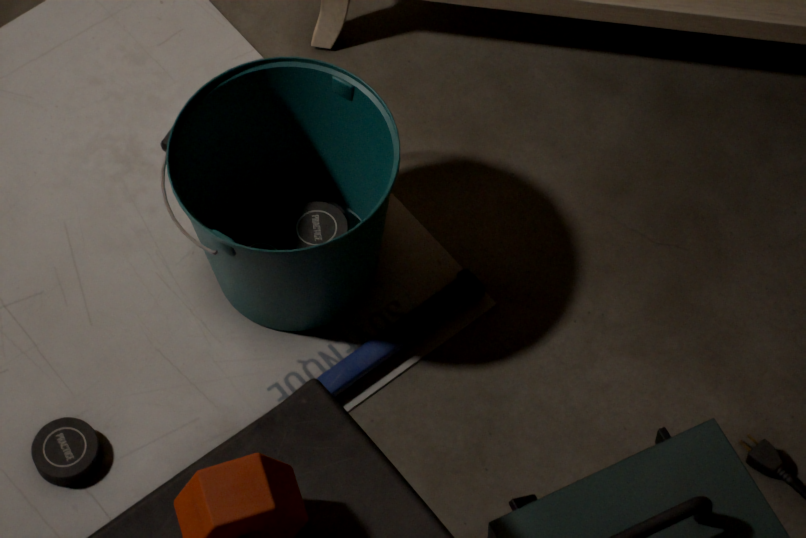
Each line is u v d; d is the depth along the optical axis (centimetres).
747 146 235.2
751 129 236.5
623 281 225.7
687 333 222.0
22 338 222.8
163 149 212.4
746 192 231.8
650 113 237.9
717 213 230.3
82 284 226.3
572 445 215.0
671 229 229.3
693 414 216.7
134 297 225.3
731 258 227.1
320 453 165.5
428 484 212.8
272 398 218.2
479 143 236.0
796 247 227.7
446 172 233.9
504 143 236.0
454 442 215.4
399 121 237.9
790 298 224.2
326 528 161.9
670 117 237.6
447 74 241.5
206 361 220.8
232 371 220.1
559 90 239.9
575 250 228.0
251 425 167.1
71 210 231.6
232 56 243.1
